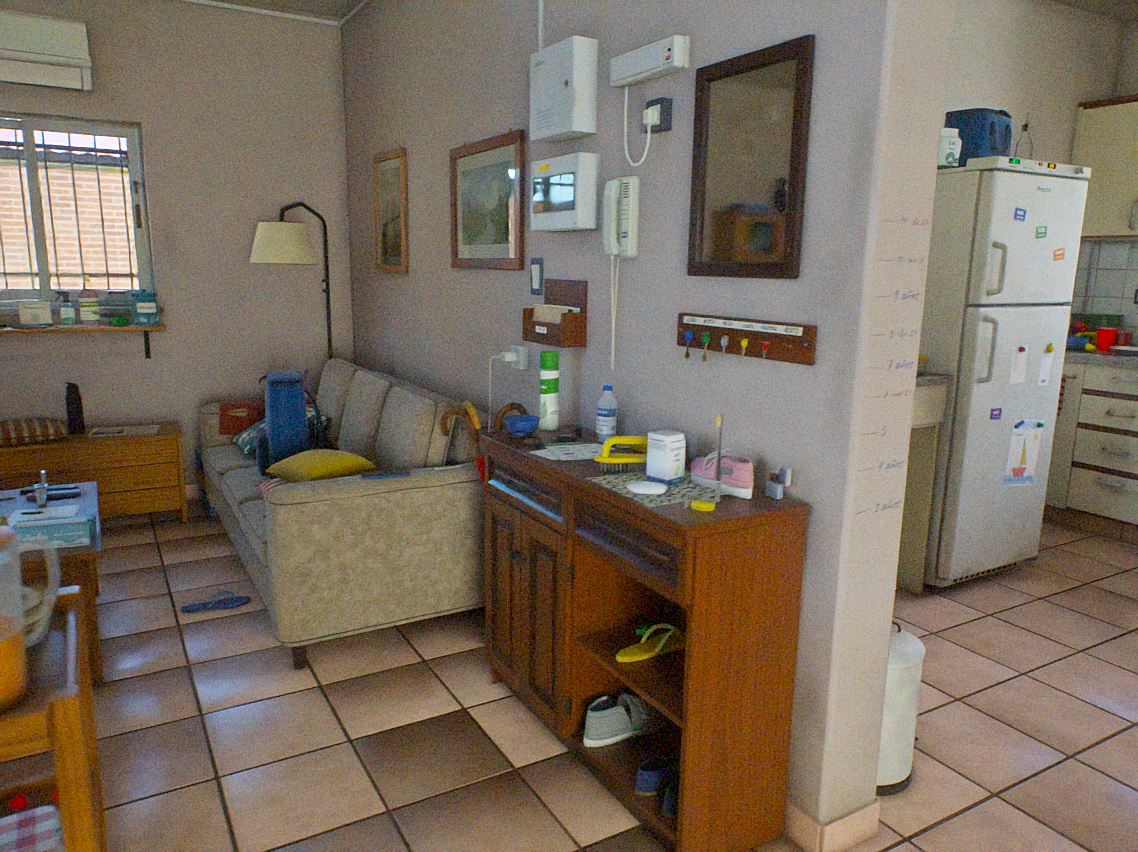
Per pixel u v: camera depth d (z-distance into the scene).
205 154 4.202
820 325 1.696
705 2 1.916
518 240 2.791
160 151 4.100
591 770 2.116
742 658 1.730
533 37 2.628
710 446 2.035
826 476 1.716
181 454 4.011
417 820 1.932
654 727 2.135
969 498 3.236
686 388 2.099
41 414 4.042
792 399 1.782
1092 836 1.922
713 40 1.903
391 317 4.108
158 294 4.206
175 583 3.309
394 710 2.401
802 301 1.733
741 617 1.707
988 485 3.286
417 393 3.026
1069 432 4.148
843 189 1.616
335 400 3.761
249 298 4.429
